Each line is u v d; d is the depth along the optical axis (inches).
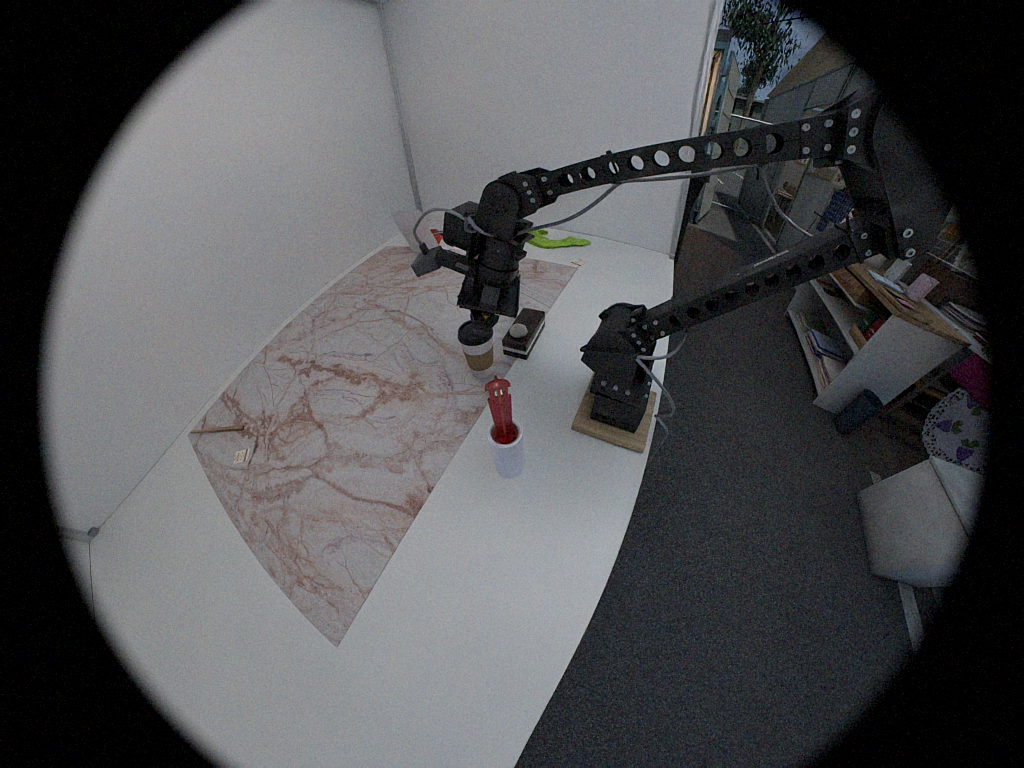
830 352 53.16
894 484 27.40
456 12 19.27
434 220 50.51
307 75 18.83
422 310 30.10
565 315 28.21
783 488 40.23
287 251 29.67
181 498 16.43
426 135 36.26
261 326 30.09
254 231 23.93
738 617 28.52
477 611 13.31
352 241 39.51
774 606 27.94
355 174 33.46
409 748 7.92
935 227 3.32
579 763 19.23
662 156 26.93
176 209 14.98
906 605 21.06
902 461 36.84
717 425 50.87
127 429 15.71
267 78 15.80
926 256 36.98
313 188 28.59
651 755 18.72
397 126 34.66
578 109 26.37
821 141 4.34
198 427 21.90
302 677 9.66
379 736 8.17
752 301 9.70
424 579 14.48
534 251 37.60
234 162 17.82
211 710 7.38
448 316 29.01
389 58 25.37
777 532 35.46
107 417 13.87
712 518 39.80
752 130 5.31
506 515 16.95
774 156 5.47
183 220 15.97
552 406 21.70
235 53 12.37
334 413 22.22
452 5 18.64
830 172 64.53
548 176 10.70
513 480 18.36
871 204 5.06
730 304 10.50
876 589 24.14
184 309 19.25
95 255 10.58
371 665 10.79
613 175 10.20
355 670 10.46
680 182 28.46
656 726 21.07
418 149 38.89
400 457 19.55
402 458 19.50
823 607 25.37
